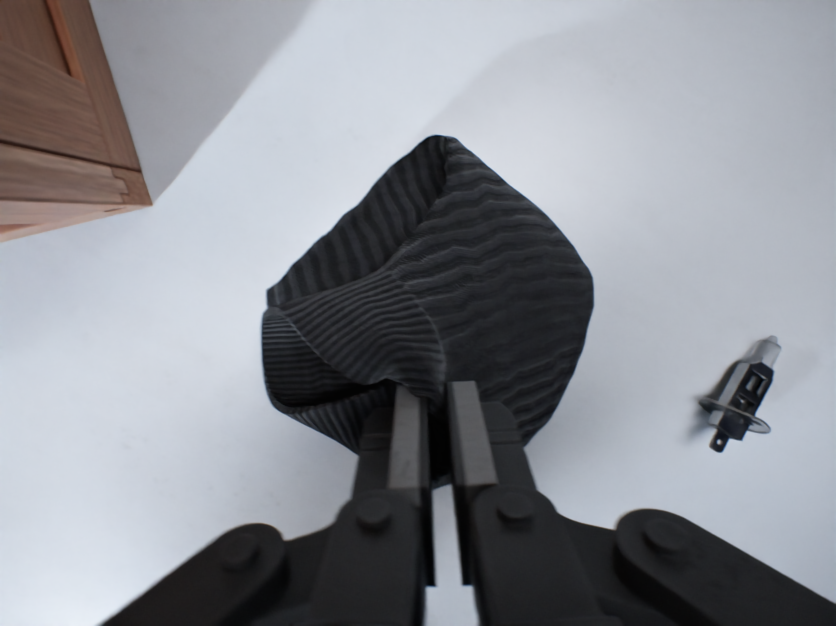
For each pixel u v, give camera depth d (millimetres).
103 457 205
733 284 195
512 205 156
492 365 137
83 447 204
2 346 198
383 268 127
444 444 101
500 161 188
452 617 216
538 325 158
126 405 201
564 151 188
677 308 197
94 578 212
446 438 102
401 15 180
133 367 199
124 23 181
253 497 207
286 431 203
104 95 171
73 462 205
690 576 58
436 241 134
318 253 154
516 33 182
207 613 59
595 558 67
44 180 121
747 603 54
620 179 189
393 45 182
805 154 188
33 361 199
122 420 202
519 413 152
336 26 181
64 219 165
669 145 188
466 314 130
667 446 205
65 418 202
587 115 186
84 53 163
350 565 63
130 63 182
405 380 102
